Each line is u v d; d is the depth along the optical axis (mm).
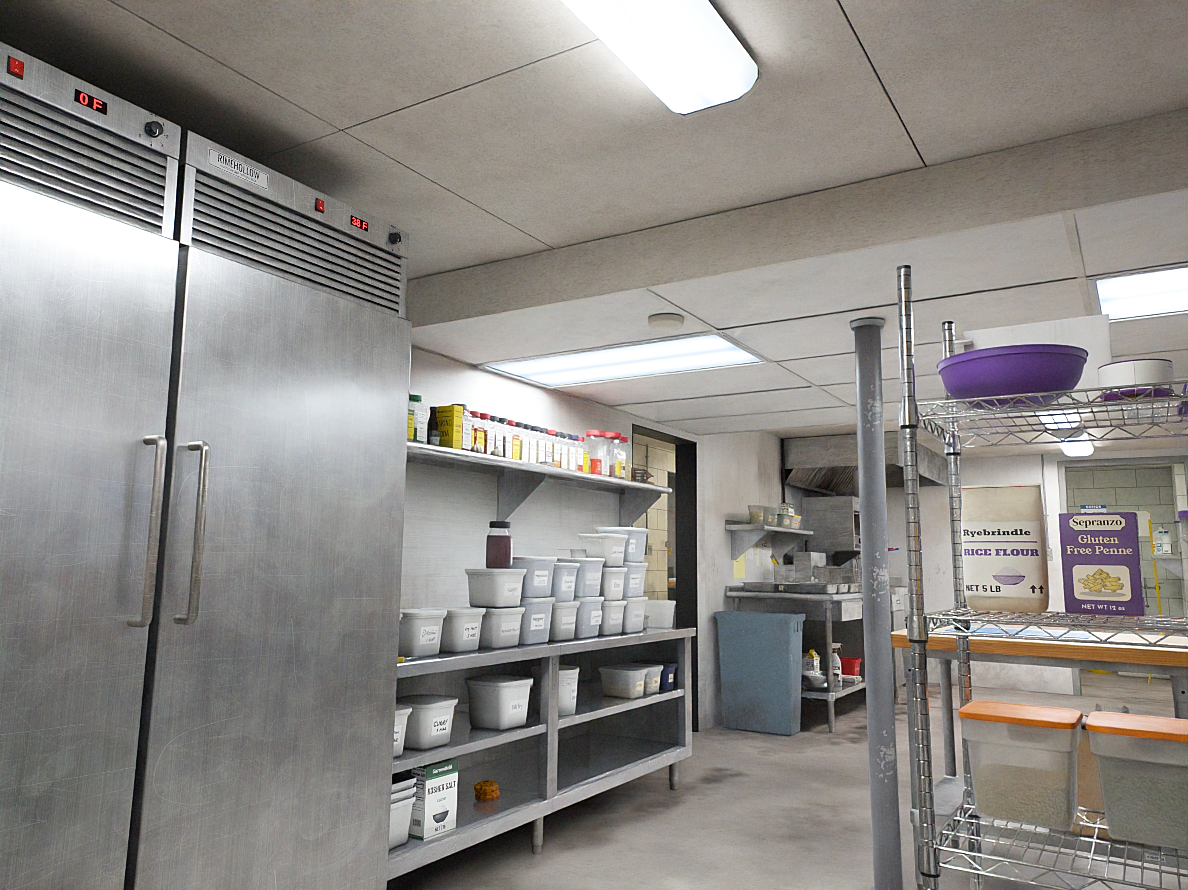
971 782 1869
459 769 3727
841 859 3287
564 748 4185
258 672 1989
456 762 2944
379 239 2435
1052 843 2776
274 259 2140
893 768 2968
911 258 2572
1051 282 2759
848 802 4081
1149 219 2283
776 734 5682
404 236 2520
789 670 5659
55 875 1614
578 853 3299
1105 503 10175
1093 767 2752
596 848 3359
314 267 2236
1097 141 2191
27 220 1639
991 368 1581
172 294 1869
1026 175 2266
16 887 1561
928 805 1510
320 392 2187
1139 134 2147
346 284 2332
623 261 2882
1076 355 1571
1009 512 1773
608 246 2921
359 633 2247
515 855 3270
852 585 6413
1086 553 1737
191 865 1832
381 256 2440
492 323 3299
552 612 3464
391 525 2365
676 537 5967
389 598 2343
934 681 8476
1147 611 9848
